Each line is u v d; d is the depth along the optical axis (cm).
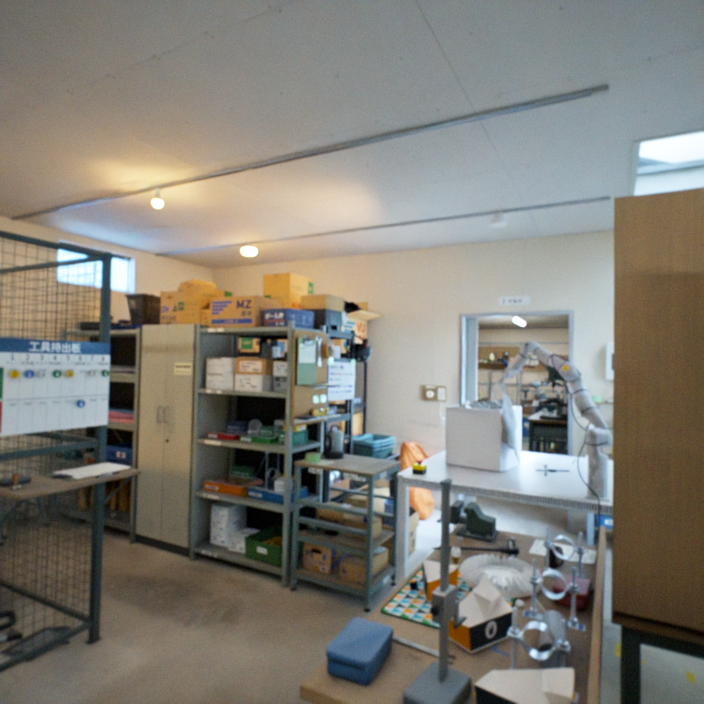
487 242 494.1
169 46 196.1
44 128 268.6
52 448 239.7
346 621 285.7
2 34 190.8
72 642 259.0
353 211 404.0
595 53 194.9
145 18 180.2
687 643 124.5
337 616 291.1
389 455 502.7
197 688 224.7
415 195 362.7
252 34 187.8
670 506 123.0
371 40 189.9
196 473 370.1
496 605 124.3
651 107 234.2
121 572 345.0
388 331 542.4
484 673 105.5
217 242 519.6
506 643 117.2
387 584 334.8
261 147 286.8
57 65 210.4
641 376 127.0
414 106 237.8
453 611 99.1
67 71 214.6
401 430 531.1
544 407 743.1
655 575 124.0
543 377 1090.5
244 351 564.8
